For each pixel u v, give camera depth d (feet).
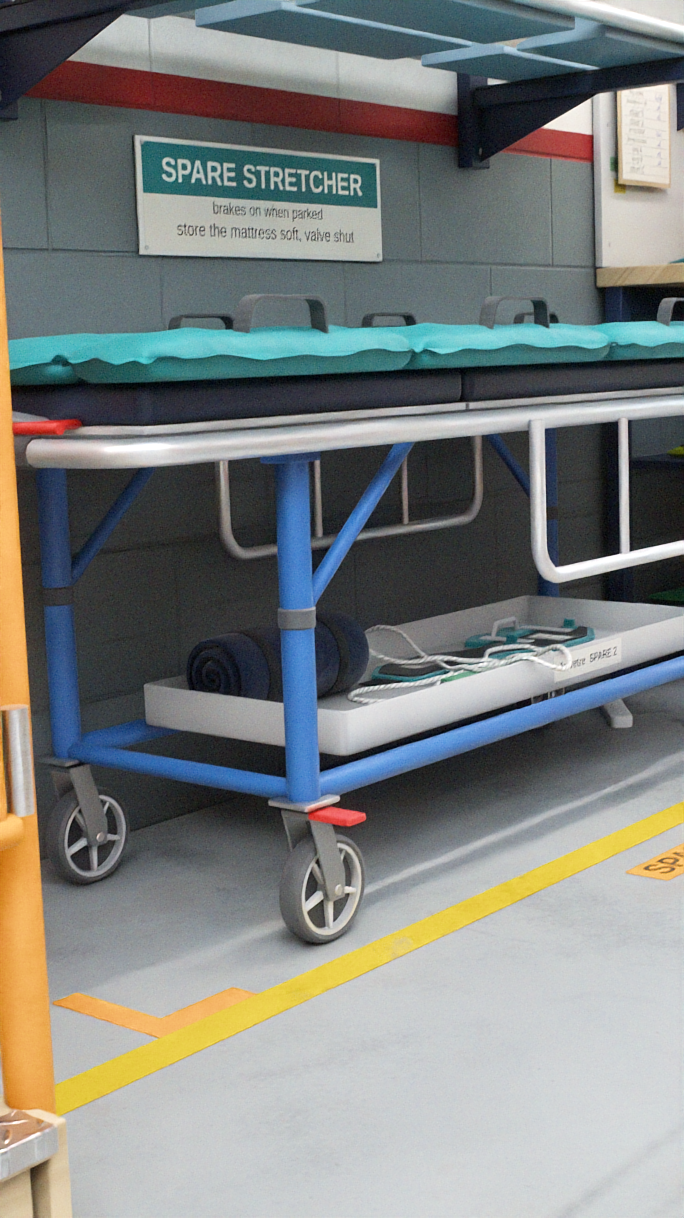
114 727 8.109
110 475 8.627
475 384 7.560
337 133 9.794
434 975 6.709
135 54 8.561
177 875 8.127
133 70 8.558
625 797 9.249
